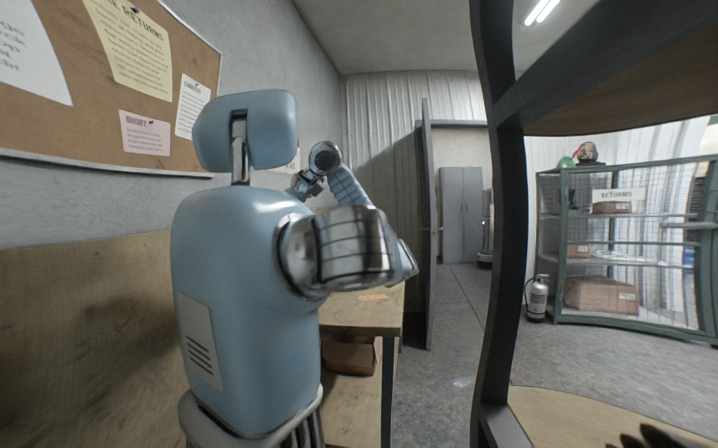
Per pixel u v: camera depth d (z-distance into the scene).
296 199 0.399
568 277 2.269
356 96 2.853
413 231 2.851
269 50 1.232
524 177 0.436
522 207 0.442
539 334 1.942
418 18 1.692
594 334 1.884
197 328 0.327
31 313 0.397
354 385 1.361
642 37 0.191
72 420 0.449
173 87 0.639
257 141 0.406
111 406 0.488
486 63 0.430
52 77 0.426
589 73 0.225
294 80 1.600
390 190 2.867
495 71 0.428
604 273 2.412
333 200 2.508
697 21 0.191
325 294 0.340
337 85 2.739
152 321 0.569
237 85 0.993
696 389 1.506
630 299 1.917
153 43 0.577
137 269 0.542
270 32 1.218
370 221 0.326
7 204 0.386
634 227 2.329
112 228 0.494
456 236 4.826
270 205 0.345
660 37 0.197
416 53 2.278
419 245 2.836
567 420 0.440
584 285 2.059
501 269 0.459
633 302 2.013
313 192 0.493
